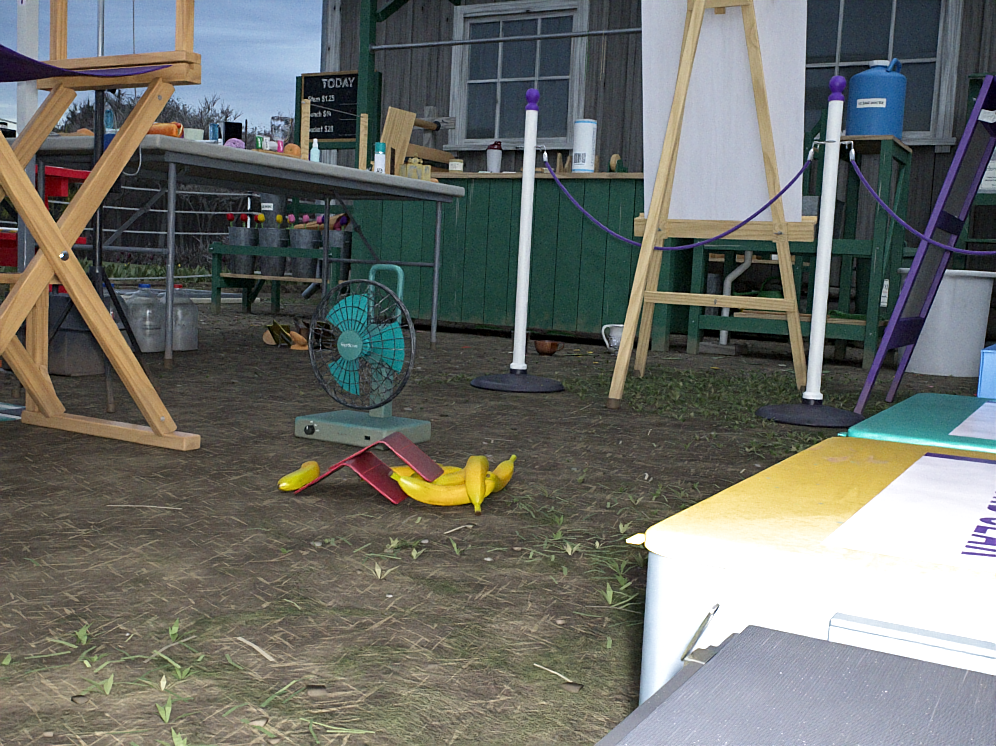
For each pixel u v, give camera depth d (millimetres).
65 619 1102
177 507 1610
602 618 1191
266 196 7149
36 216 1799
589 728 902
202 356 3996
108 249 3571
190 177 4390
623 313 5569
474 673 1011
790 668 407
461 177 5972
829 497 711
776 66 3505
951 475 818
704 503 672
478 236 5967
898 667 414
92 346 3228
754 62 3517
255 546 1415
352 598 1218
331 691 952
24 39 3078
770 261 6835
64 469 1843
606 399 3275
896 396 3812
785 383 4093
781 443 2532
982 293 4816
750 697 377
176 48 2023
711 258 7024
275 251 6657
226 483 1796
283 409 2707
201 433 2283
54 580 1228
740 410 3168
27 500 1606
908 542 594
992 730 359
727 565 556
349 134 7082
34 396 2214
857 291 6664
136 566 1299
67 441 2110
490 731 886
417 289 6187
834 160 2938
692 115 3685
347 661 1025
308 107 4198
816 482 763
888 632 507
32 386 2202
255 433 2319
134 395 2029
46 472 1812
